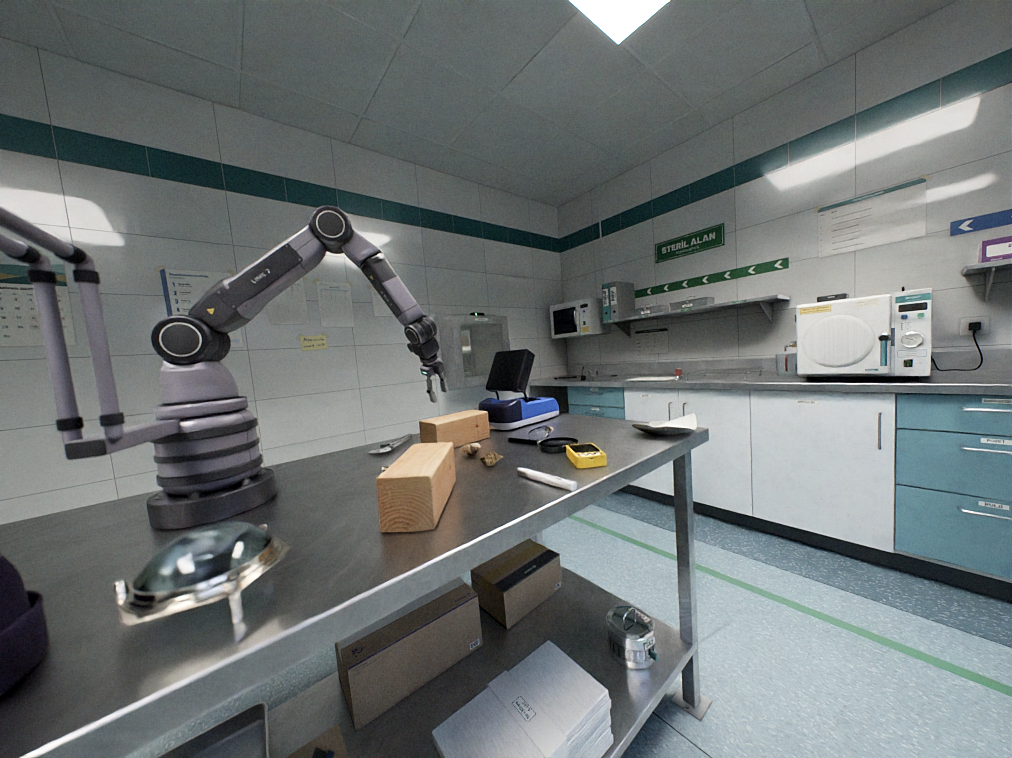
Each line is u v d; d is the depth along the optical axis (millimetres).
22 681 316
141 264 1735
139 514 704
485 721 761
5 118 1475
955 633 1276
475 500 637
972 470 1395
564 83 1976
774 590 1564
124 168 1695
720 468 2124
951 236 1748
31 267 440
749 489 2016
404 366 2614
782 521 1910
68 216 1586
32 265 440
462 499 646
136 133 1719
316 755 604
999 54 1588
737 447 2039
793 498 1859
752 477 1997
